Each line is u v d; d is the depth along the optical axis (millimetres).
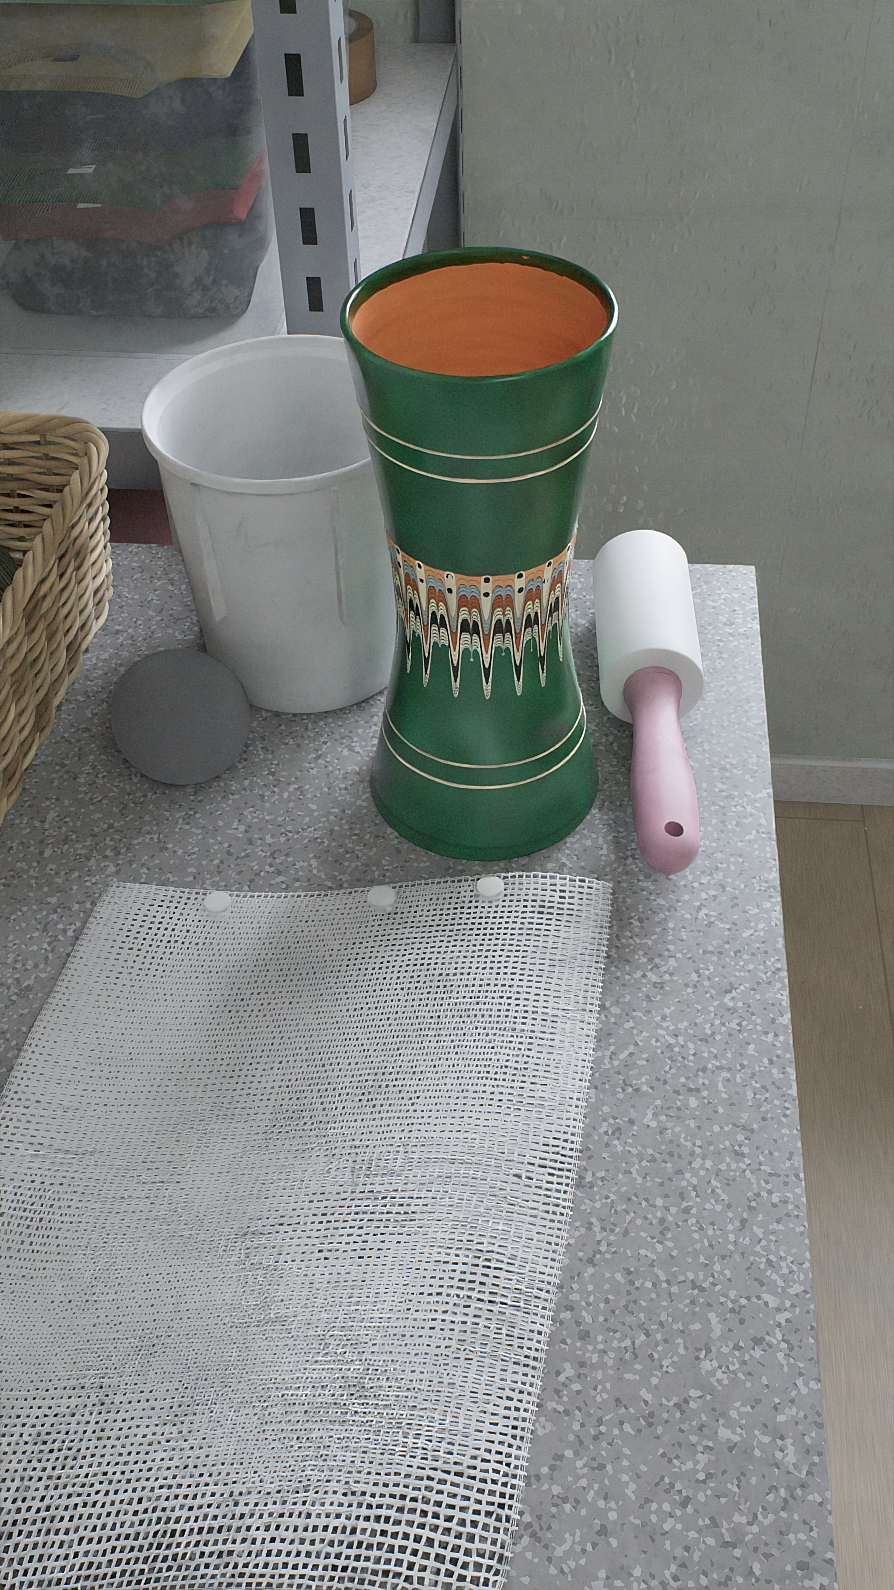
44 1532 497
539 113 1410
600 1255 565
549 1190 584
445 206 1454
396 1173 587
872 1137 1625
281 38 731
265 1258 563
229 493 684
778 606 1783
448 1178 584
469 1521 495
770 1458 511
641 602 762
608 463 1668
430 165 1177
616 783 743
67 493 742
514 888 696
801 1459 510
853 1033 1722
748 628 826
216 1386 530
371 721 780
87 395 928
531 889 687
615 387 1602
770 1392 526
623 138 1419
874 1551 1331
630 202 1461
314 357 767
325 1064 623
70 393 930
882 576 1738
